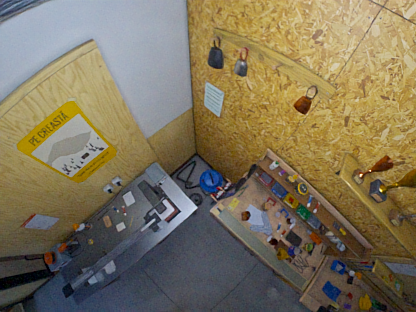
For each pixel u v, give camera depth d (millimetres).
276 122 888
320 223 970
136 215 1320
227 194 1208
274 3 425
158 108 1248
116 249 1018
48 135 553
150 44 781
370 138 445
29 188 562
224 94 1102
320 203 912
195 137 2186
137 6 546
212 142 1845
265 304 1412
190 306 1429
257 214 1356
